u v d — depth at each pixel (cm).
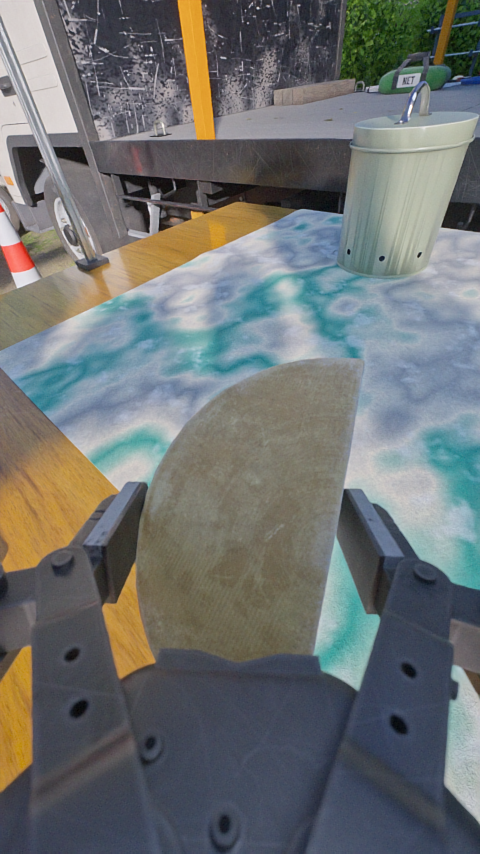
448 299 50.6
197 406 39.2
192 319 53.8
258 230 81.6
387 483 29.8
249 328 50.3
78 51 138.4
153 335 51.5
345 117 131.9
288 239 75.3
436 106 129.5
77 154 228.8
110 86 152.2
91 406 41.1
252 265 65.5
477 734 18.3
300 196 116.0
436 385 37.9
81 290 67.2
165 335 51.2
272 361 44.0
